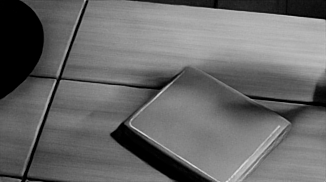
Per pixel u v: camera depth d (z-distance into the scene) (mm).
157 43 744
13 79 701
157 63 728
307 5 2175
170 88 686
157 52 737
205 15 771
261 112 671
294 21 769
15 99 695
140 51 737
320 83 719
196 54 737
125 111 690
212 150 644
